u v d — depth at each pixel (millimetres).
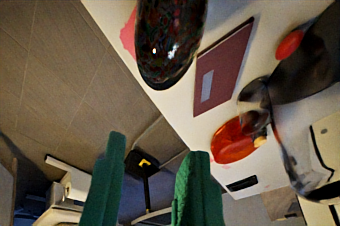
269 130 393
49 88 980
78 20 746
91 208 67
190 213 76
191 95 285
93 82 956
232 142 334
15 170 1509
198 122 340
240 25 214
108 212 68
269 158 508
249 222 2397
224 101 295
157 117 1200
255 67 262
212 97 285
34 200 2487
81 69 899
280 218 1539
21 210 2880
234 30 216
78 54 844
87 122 1193
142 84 259
